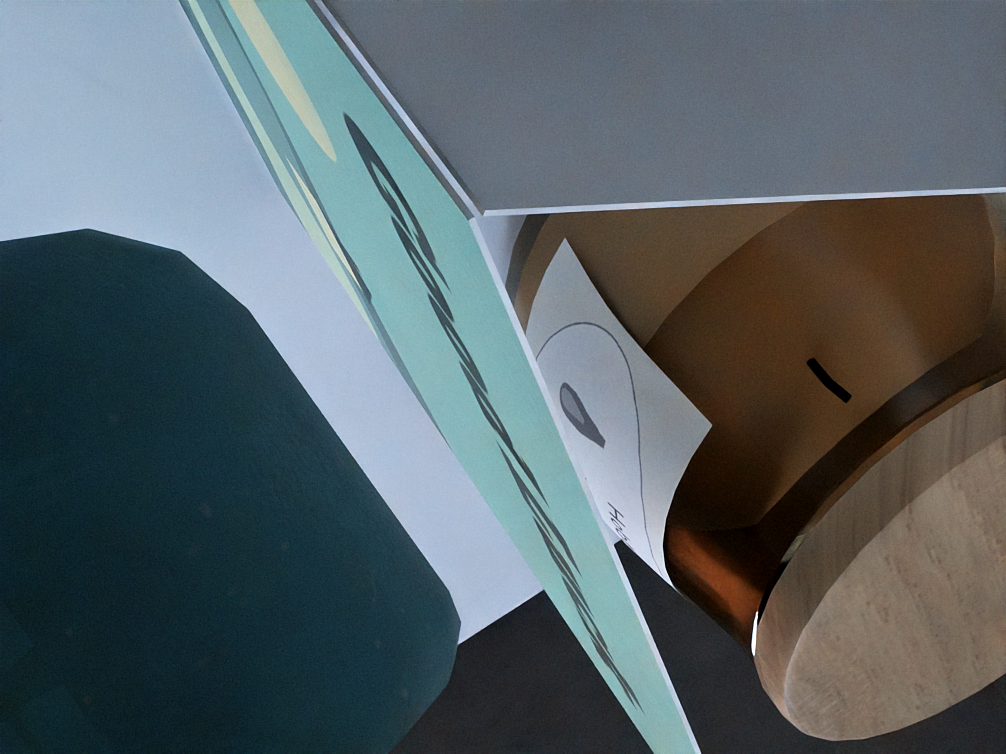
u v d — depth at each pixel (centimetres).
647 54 16.2
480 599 44.2
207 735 8.0
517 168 14.3
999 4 19.5
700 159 15.3
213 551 8.1
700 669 120.8
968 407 30.6
